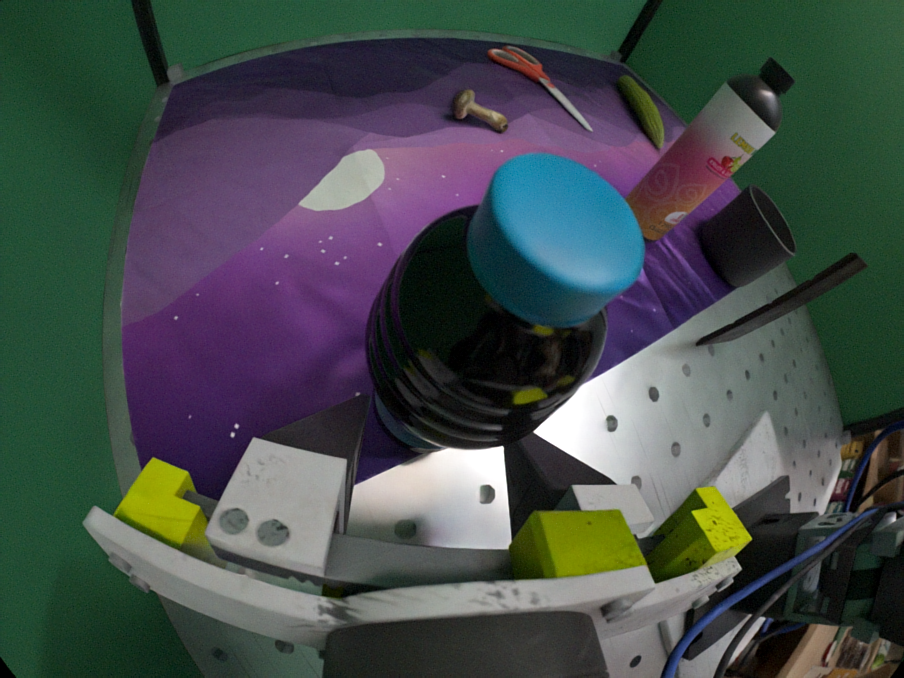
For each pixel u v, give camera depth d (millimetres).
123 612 72
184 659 88
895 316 192
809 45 169
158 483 53
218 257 196
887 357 212
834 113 197
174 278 183
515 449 118
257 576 135
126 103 183
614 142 348
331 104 272
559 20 417
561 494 86
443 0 341
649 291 262
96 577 69
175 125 232
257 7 246
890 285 195
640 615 52
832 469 261
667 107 472
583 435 206
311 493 58
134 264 178
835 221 272
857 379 275
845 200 241
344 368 186
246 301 191
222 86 263
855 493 587
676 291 274
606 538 52
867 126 150
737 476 207
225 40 266
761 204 267
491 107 316
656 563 70
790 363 297
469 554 58
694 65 390
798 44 187
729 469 208
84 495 92
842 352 304
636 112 386
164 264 185
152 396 154
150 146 218
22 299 75
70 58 73
